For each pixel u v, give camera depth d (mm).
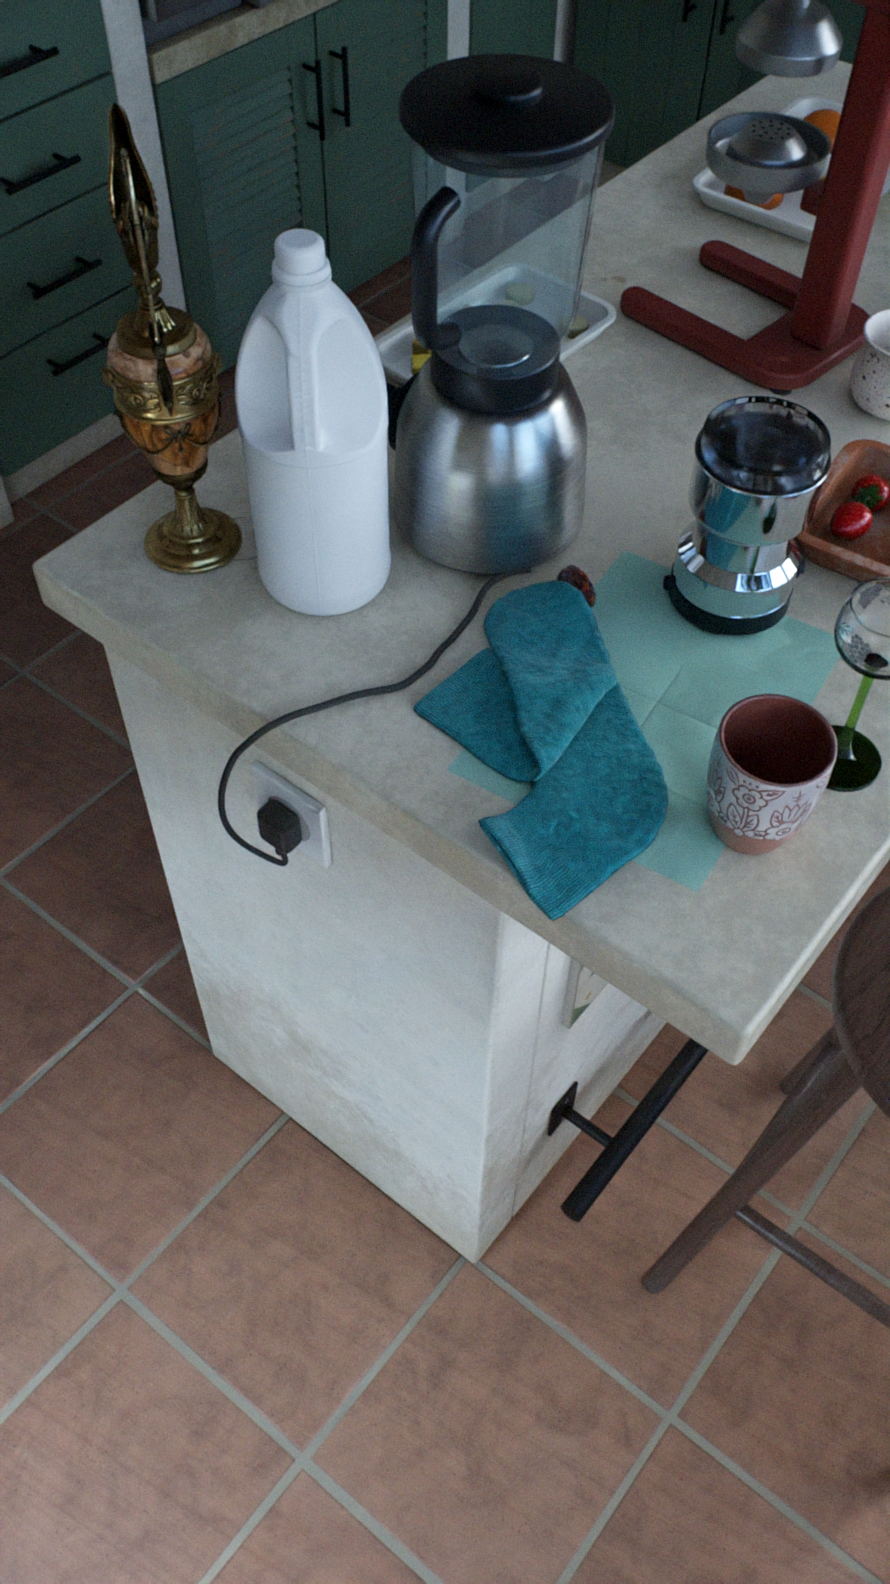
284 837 1153
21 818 2121
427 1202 1648
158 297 981
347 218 2881
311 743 1022
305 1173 1761
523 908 959
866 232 1241
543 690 1024
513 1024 1241
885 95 1130
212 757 1224
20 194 2204
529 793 989
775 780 975
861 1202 1750
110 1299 1657
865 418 1294
